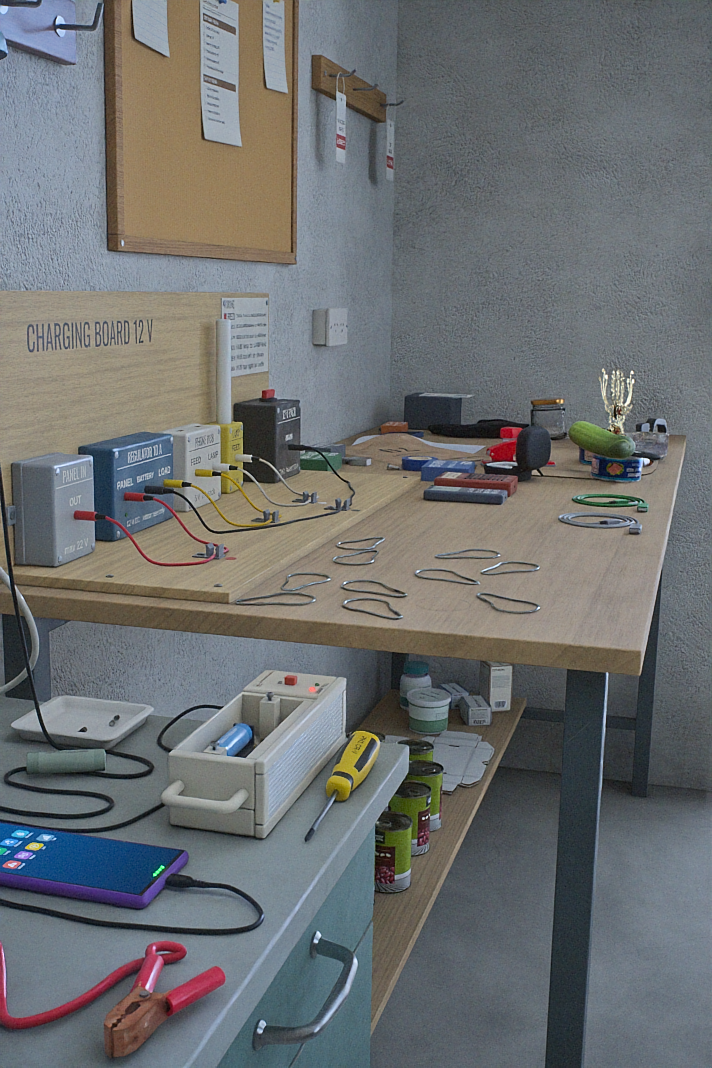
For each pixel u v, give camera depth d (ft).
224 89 6.051
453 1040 6.358
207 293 5.793
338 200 8.106
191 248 5.772
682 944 7.341
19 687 4.279
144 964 2.366
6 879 2.753
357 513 5.440
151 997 2.229
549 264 9.239
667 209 8.939
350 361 8.641
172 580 4.133
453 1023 6.507
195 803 2.940
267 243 6.786
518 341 9.408
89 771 3.409
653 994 6.807
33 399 4.363
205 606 3.959
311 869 2.884
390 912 6.330
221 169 6.090
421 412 9.111
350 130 8.254
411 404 9.121
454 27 9.109
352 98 8.023
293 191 7.096
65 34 4.526
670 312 9.065
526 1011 6.628
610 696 9.721
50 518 4.246
